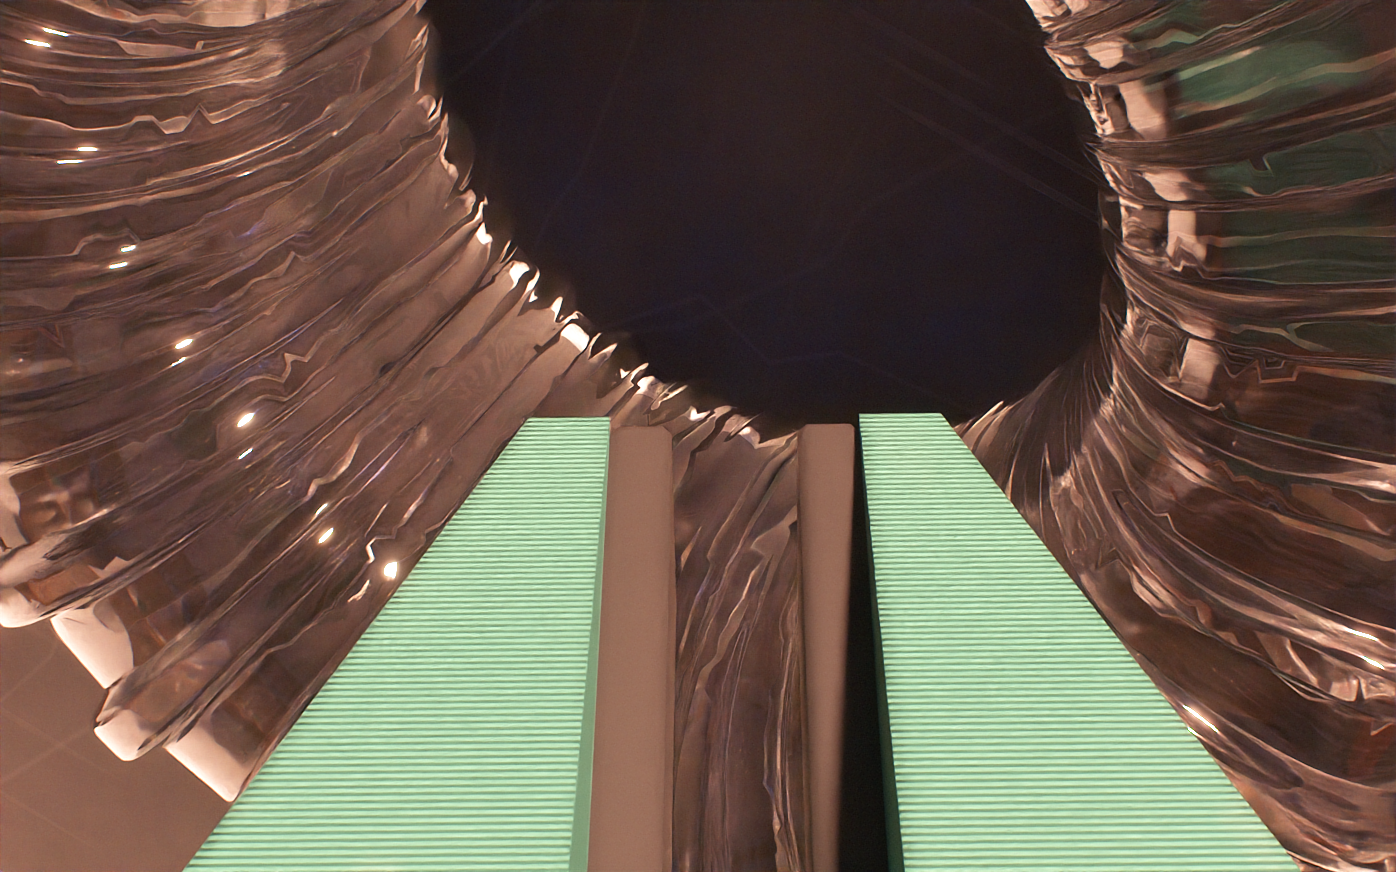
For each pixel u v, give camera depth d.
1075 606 0.093
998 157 0.144
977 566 0.096
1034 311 0.147
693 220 0.152
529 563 0.097
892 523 0.099
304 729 0.087
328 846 0.081
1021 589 0.094
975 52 0.142
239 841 0.081
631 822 0.090
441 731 0.087
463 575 0.096
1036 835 0.081
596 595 0.097
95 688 0.180
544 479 0.103
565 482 0.102
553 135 0.152
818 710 0.095
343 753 0.086
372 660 0.091
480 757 0.085
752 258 0.152
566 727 0.087
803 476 0.105
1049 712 0.087
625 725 0.094
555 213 0.154
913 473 0.103
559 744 0.086
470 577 0.096
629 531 0.102
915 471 0.103
